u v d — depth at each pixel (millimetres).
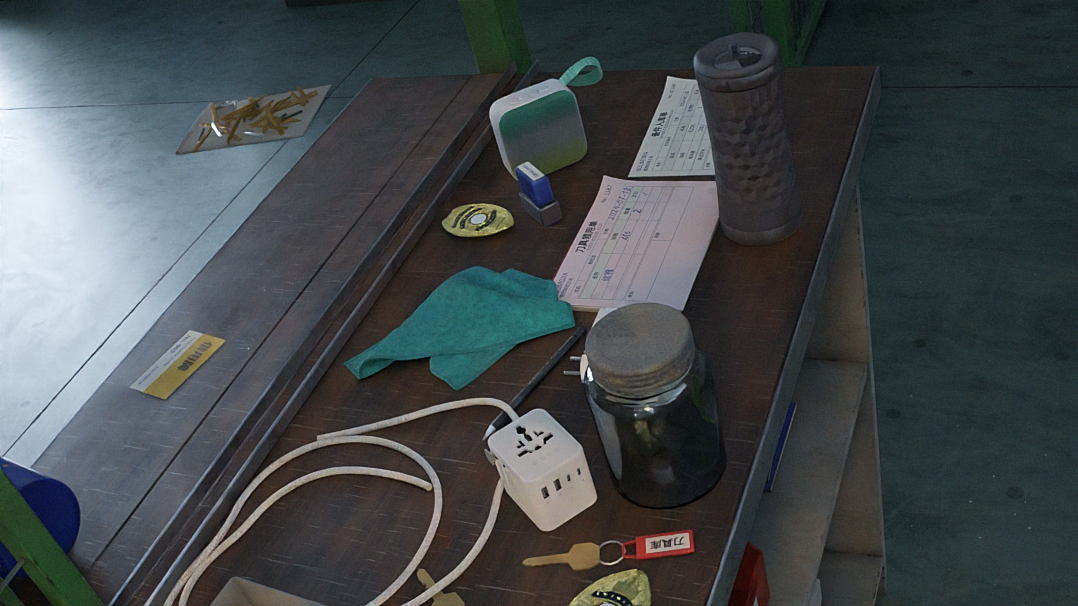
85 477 991
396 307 1078
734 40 963
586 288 1023
